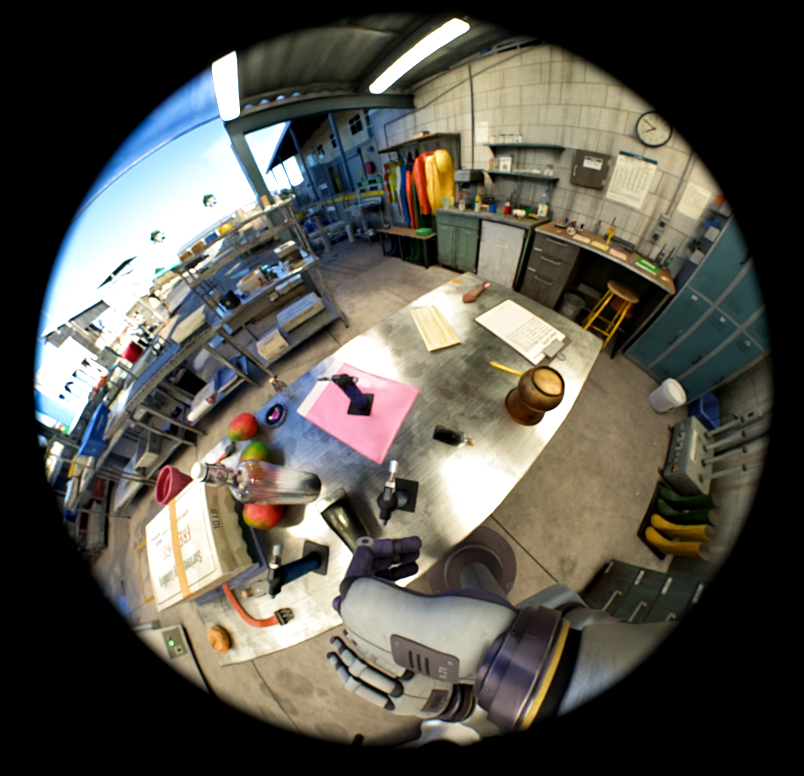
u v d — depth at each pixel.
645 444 0.909
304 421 0.547
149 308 4.721
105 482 1.271
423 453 0.445
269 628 0.224
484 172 1.566
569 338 0.550
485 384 0.518
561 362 0.511
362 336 0.713
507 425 0.444
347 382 0.413
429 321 0.688
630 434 0.989
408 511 0.373
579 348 0.526
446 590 0.747
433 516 0.363
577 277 1.615
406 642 0.054
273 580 0.206
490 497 0.363
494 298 0.724
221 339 2.660
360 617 0.069
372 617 0.067
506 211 1.504
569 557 0.717
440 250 2.391
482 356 0.572
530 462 0.385
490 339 0.605
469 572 0.664
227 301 1.181
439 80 0.854
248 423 0.496
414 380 0.564
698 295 0.526
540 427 0.423
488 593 0.069
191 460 1.490
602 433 1.063
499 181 1.537
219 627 0.197
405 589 0.083
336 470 0.451
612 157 0.599
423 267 2.740
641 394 1.114
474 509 0.356
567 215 1.282
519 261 1.672
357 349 0.678
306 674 0.448
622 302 1.234
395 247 3.088
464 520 0.347
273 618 0.238
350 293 2.632
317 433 0.518
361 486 0.421
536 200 1.412
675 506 0.565
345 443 0.489
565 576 0.660
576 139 0.694
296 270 1.367
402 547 0.143
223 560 0.233
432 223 2.767
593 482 0.914
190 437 1.678
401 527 0.359
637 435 0.965
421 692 0.075
